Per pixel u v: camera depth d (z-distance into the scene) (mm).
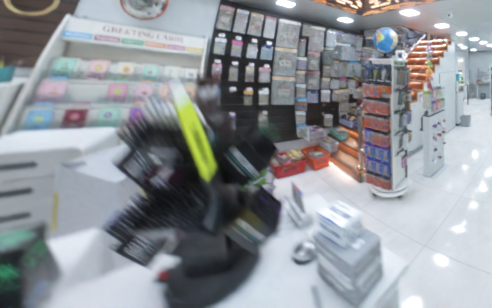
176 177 208
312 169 1899
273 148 435
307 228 425
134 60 764
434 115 2386
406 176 1856
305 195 1365
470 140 3337
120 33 661
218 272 169
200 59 1306
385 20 2740
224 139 322
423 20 2740
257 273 218
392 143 1721
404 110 2001
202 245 176
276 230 289
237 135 1472
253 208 277
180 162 187
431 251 902
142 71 771
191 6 1274
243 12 1741
